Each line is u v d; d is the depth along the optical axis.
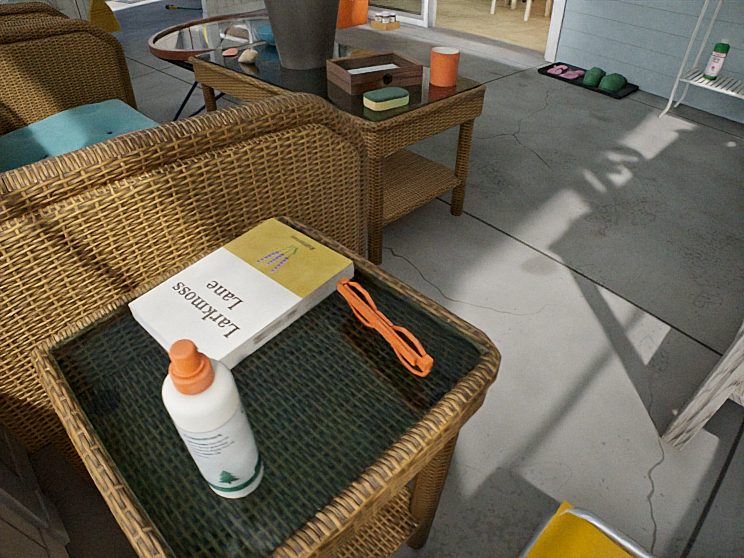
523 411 1.036
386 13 3.596
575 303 1.286
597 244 1.486
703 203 1.689
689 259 1.428
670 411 1.012
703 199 1.712
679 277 1.362
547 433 0.991
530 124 2.197
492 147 1.999
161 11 4.850
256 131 0.672
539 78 2.746
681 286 1.331
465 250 1.465
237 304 0.488
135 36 3.935
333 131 0.777
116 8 5.322
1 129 1.416
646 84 2.641
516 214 1.612
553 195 1.708
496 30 3.707
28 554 0.643
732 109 2.346
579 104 2.431
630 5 2.481
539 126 2.182
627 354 1.145
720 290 1.315
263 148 0.683
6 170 1.166
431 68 1.272
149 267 0.646
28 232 0.501
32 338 0.565
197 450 0.302
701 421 0.862
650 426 0.987
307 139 0.729
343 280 0.488
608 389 1.068
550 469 0.928
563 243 1.490
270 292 0.500
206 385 0.277
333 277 0.519
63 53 1.434
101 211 0.555
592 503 0.867
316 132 0.737
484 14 4.224
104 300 0.619
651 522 0.827
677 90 2.521
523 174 1.823
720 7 2.168
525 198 1.690
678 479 0.888
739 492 0.856
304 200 0.792
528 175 1.818
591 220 1.589
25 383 0.586
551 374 1.109
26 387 0.590
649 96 2.599
